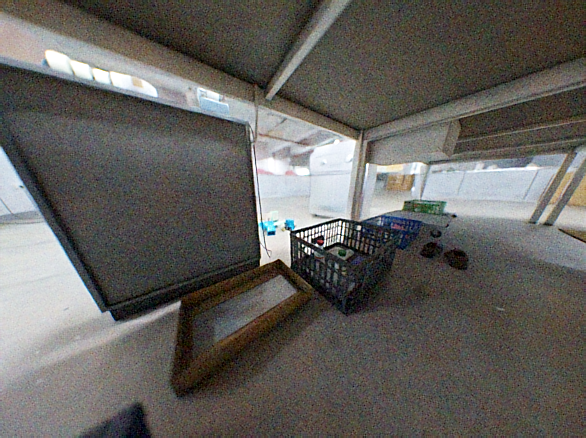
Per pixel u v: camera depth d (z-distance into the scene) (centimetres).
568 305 52.9
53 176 34.4
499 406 29.1
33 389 31.9
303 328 45.1
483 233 129.5
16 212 195.8
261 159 1335.4
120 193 41.5
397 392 31.1
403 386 32.0
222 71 43.3
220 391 31.4
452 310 51.1
